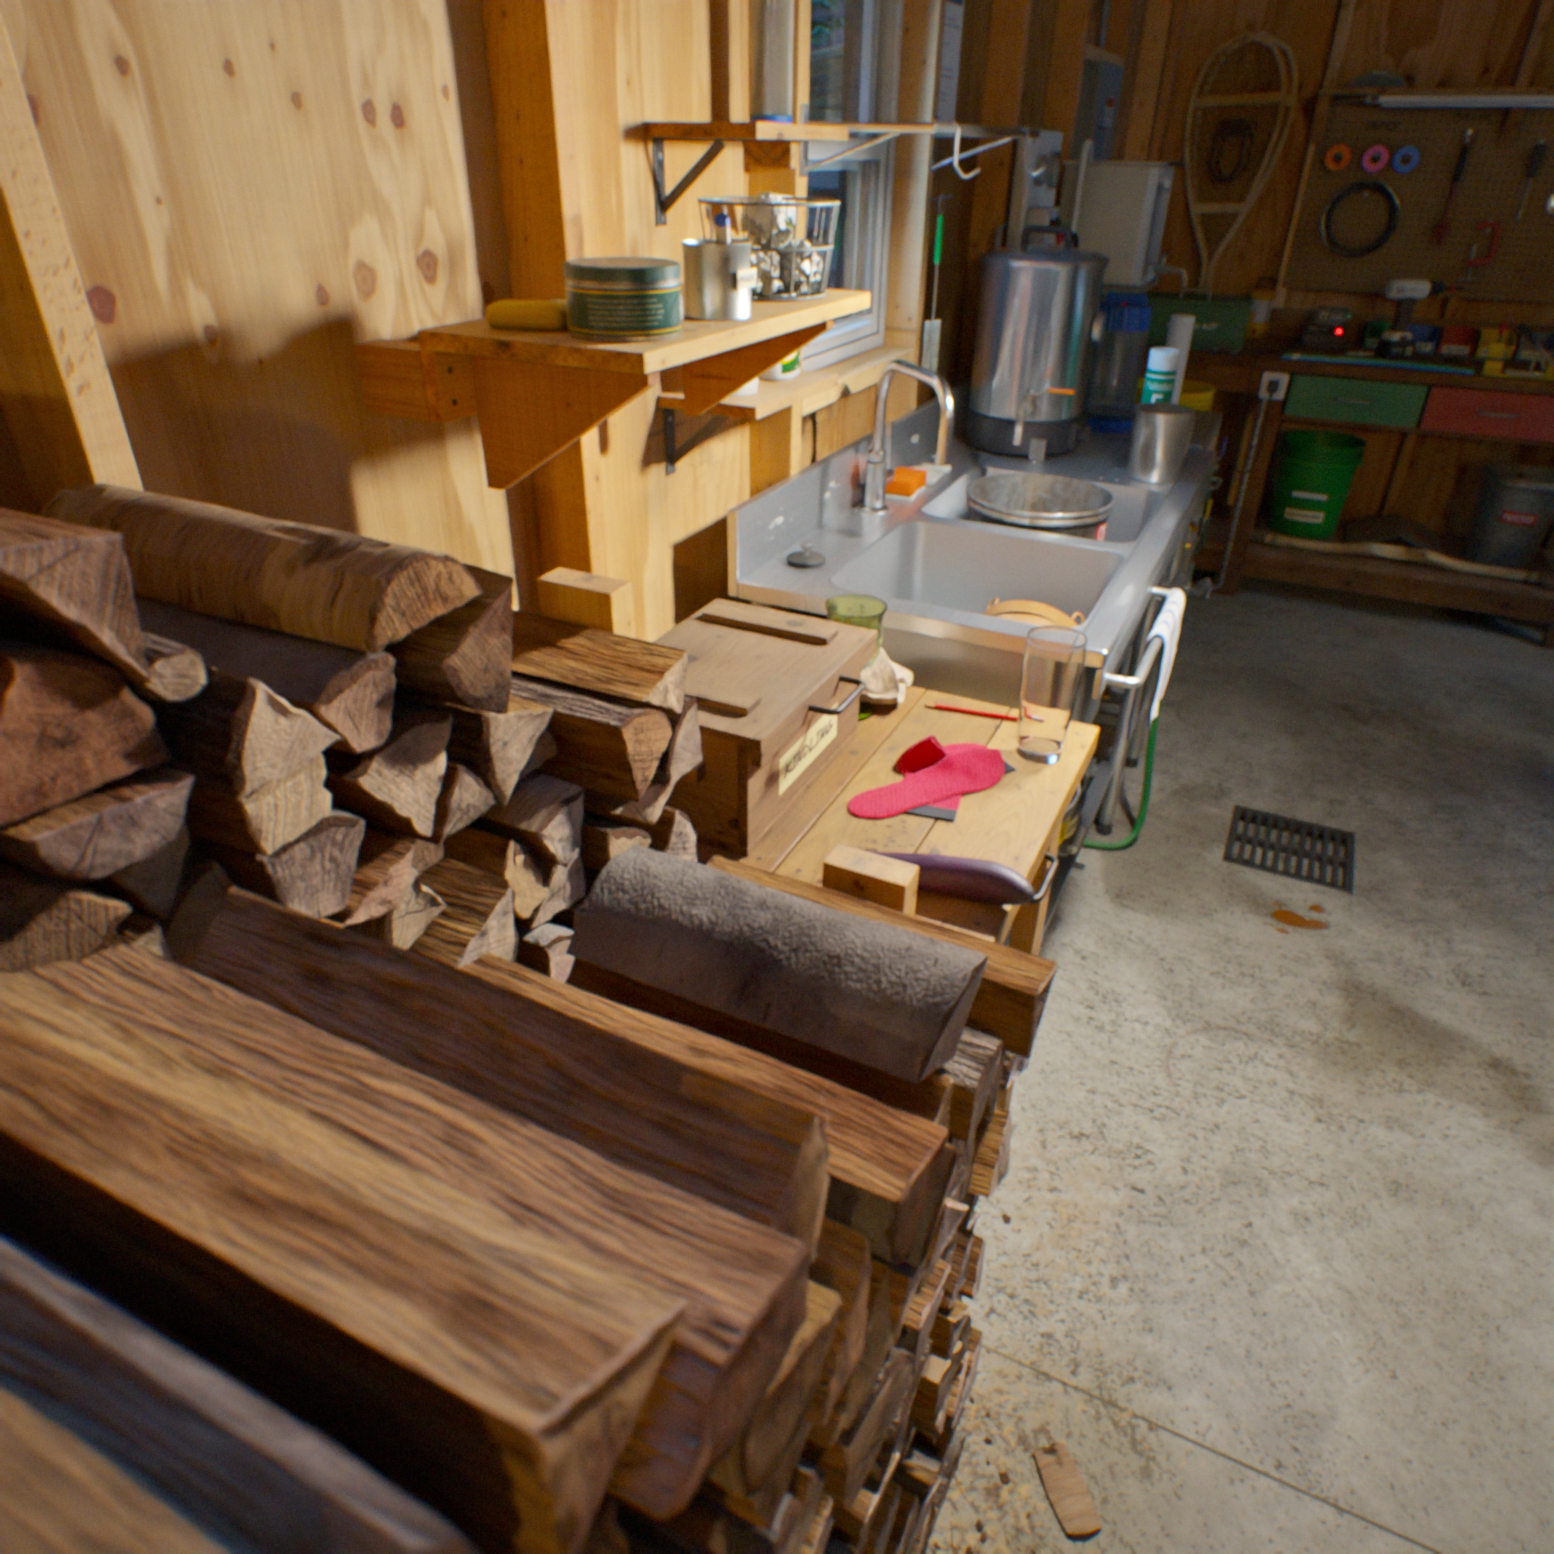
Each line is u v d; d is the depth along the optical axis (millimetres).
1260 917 2452
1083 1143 1887
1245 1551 1340
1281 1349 1567
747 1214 414
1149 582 1853
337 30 997
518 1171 380
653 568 1735
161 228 894
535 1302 291
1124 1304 1625
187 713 552
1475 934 2410
